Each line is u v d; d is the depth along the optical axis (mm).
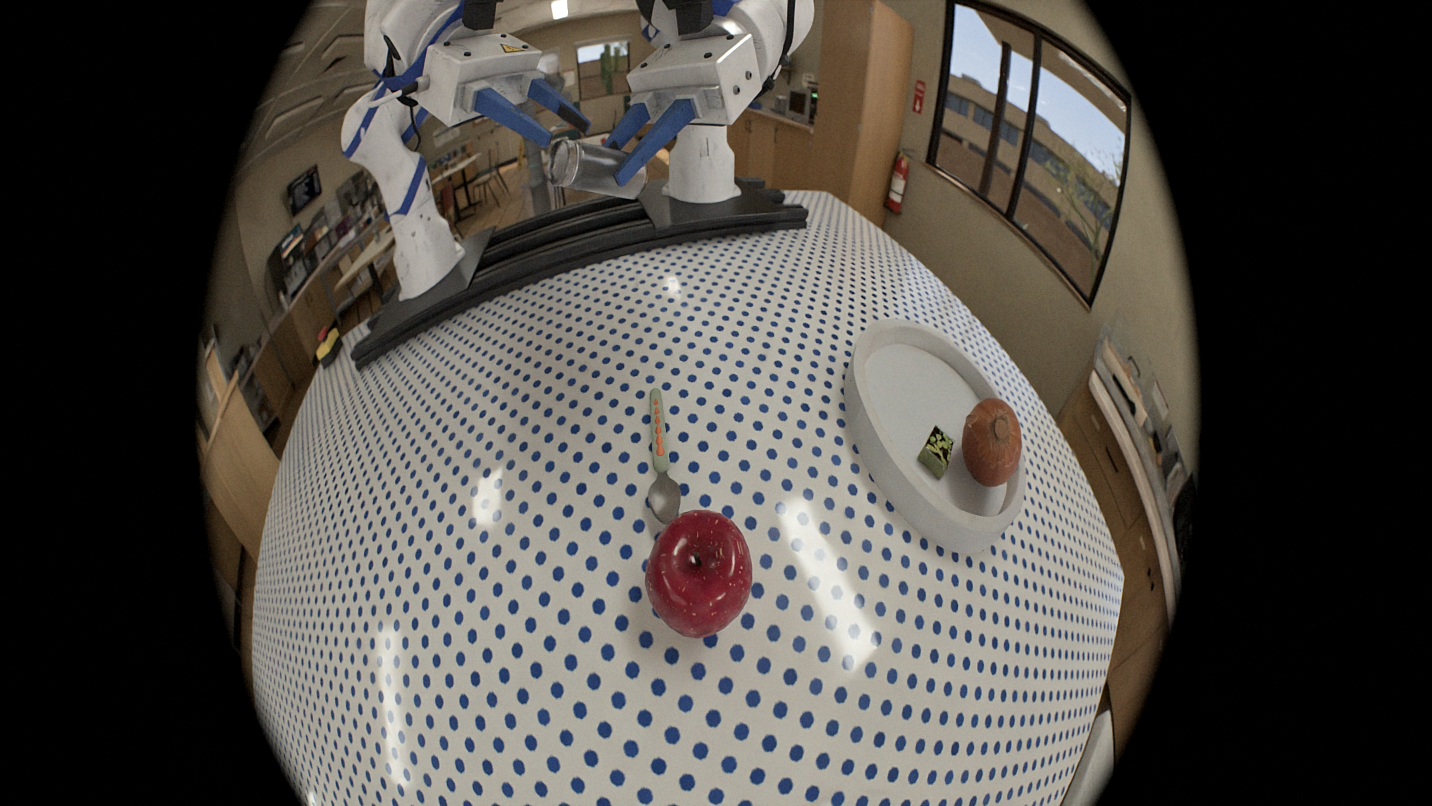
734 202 635
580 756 164
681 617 182
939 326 485
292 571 147
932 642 201
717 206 615
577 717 182
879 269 593
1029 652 159
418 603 207
